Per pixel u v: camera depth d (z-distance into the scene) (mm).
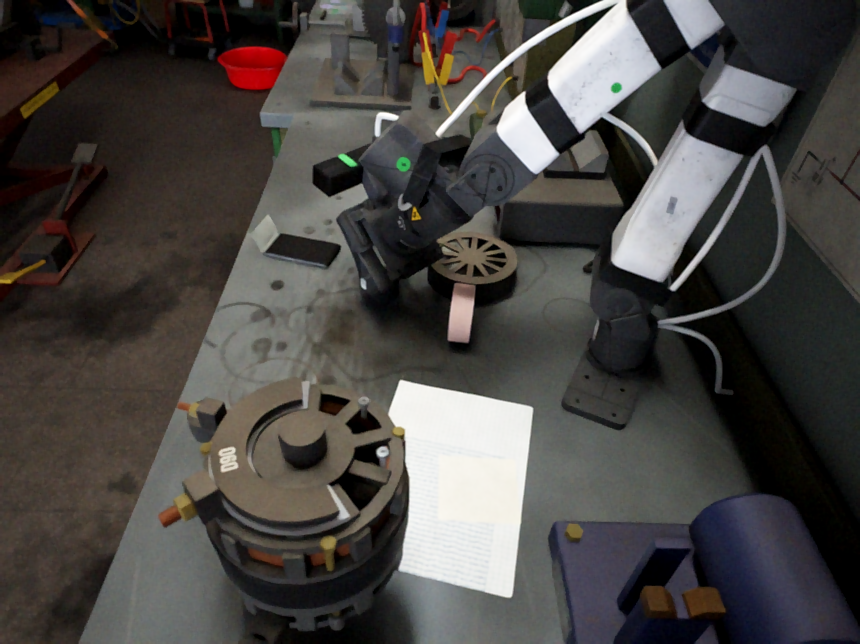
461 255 790
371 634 461
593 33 484
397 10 1131
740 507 439
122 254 2266
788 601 388
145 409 1721
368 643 456
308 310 740
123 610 465
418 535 522
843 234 523
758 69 433
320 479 344
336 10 1797
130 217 2456
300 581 337
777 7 407
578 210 833
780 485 578
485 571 502
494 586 493
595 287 600
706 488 577
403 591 486
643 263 570
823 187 550
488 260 786
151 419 1696
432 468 575
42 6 3808
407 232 637
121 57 3802
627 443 612
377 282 682
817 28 409
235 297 751
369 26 1376
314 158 1043
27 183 2216
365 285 734
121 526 1452
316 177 646
